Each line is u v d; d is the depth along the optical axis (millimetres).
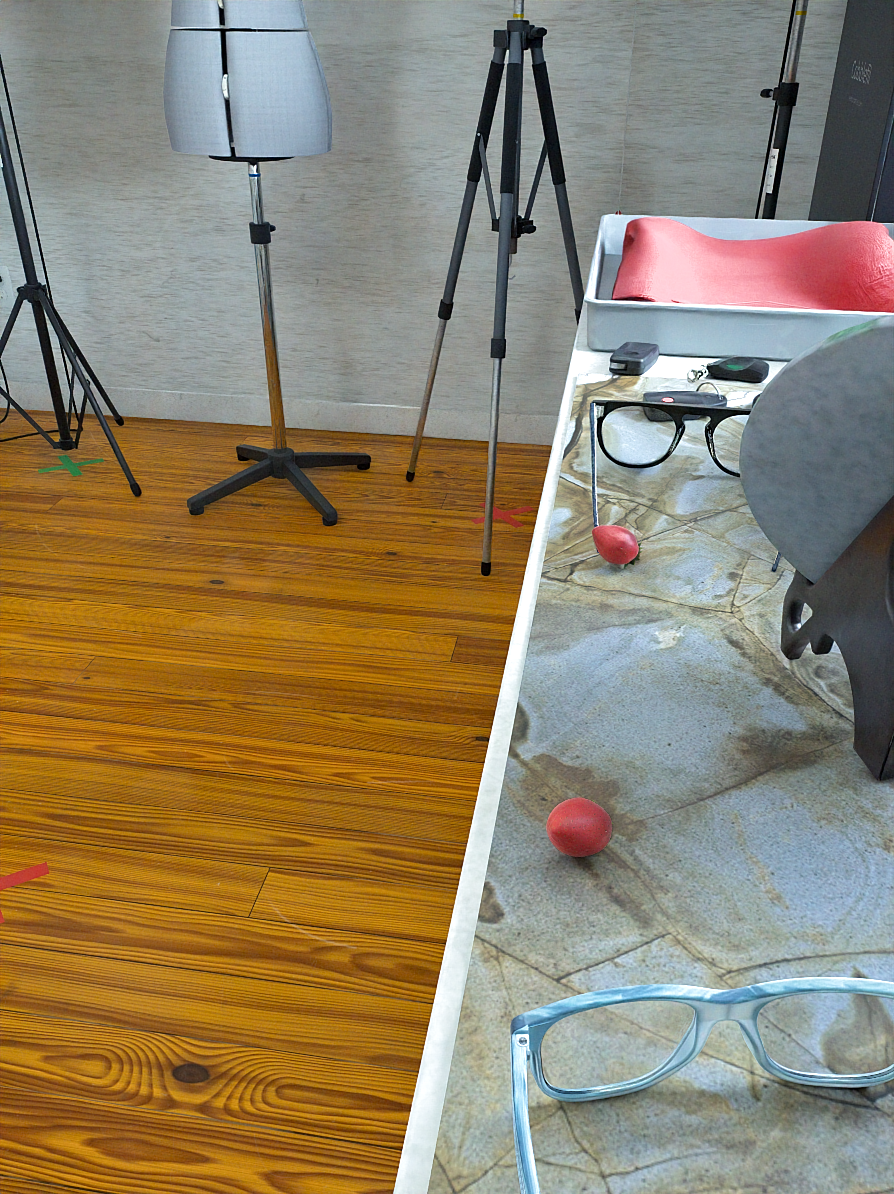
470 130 2354
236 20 1866
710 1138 288
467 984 332
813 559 459
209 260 2610
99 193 2568
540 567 582
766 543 603
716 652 502
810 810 404
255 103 1917
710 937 349
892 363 358
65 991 1218
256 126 1937
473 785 1538
